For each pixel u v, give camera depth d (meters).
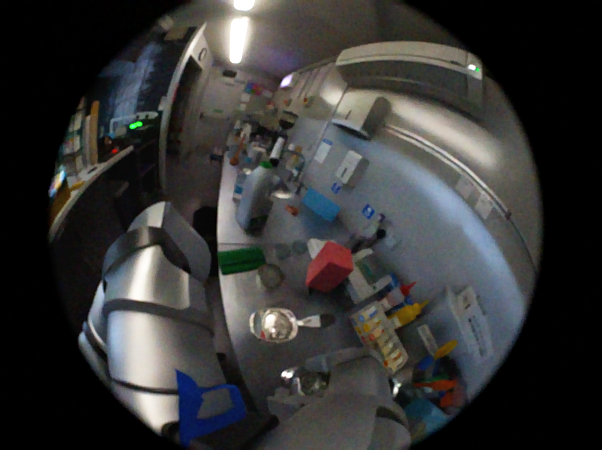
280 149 1.278
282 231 0.617
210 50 0.835
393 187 0.648
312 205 0.878
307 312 0.379
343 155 0.952
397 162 0.612
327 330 0.350
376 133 0.701
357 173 0.793
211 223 1.034
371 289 0.414
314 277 0.357
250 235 0.523
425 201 0.496
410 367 0.185
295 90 1.607
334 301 0.443
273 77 2.164
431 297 0.421
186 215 1.486
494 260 0.161
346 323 0.387
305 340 0.307
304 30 0.470
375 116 0.618
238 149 0.933
